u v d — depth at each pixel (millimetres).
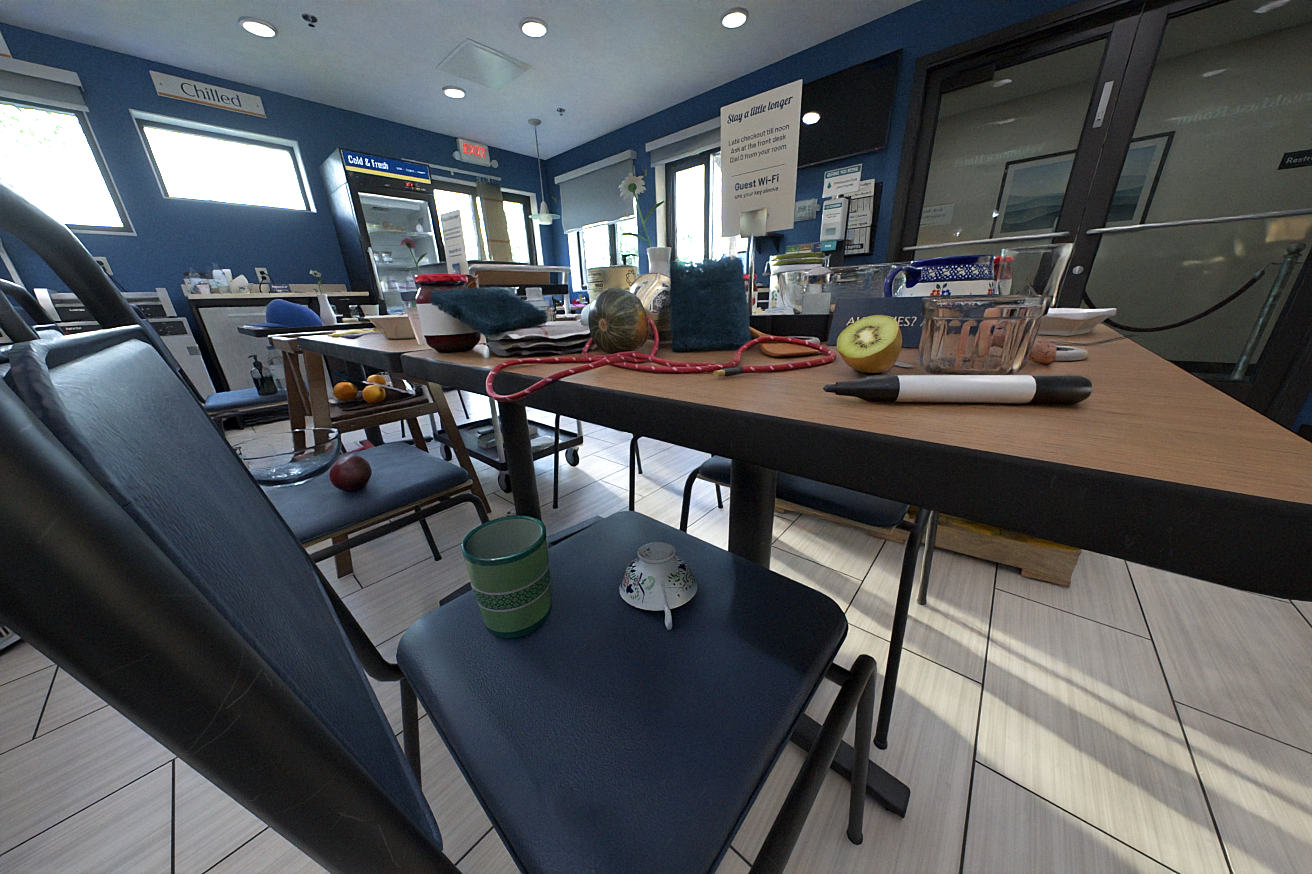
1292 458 141
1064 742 750
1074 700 824
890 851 614
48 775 763
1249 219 1940
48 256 227
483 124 3913
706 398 256
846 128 2799
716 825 290
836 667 445
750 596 497
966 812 656
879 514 682
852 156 2809
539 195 4996
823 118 2884
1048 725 780
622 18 2512
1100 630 986
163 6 2266
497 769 328
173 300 3013
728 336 467
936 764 723
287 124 3272
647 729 349
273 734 93
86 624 69
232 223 3156
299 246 3468
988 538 1198
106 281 256
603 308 431
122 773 761
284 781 96
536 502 1250
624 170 4187
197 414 236
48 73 2427
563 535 1391
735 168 509
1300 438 158
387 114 3633
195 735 83
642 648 428
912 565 669
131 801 717
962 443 166
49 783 750
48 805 716
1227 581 124
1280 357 2023
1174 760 715
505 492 1816
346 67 2905
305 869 620
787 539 1399
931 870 592
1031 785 688
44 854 650
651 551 513
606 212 4480
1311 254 1898
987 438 171
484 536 471
